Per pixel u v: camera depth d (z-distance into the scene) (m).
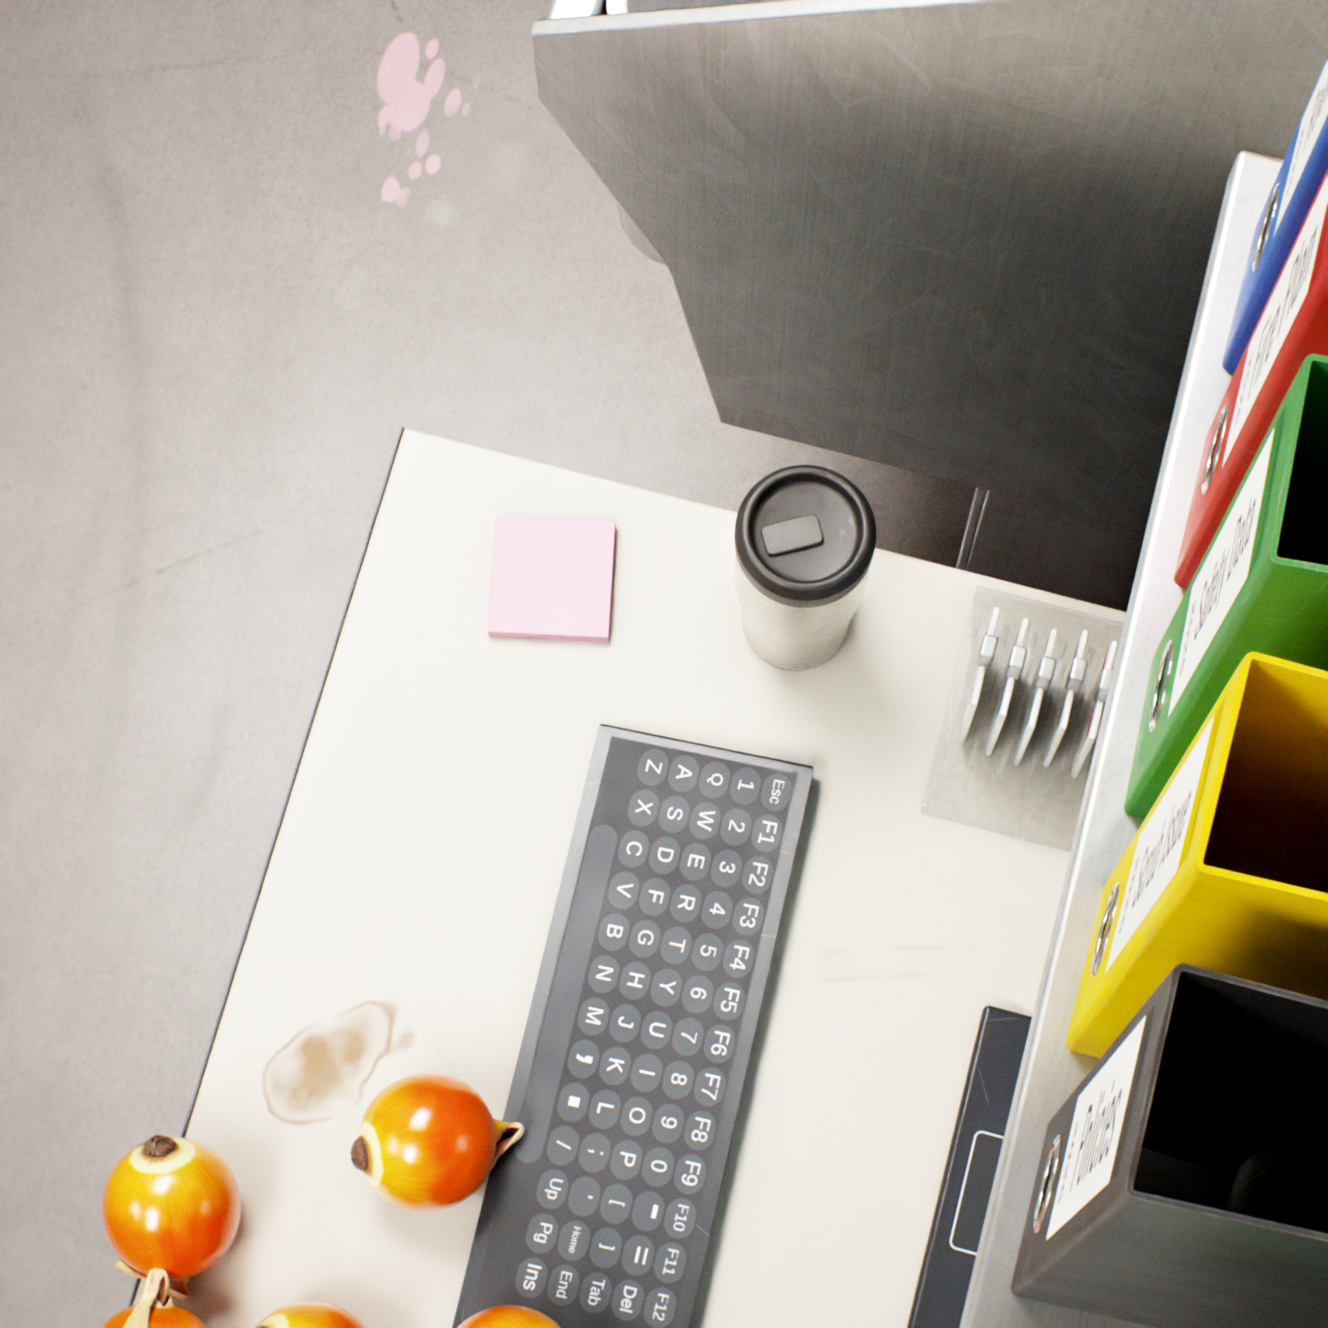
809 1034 1.824
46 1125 2.560
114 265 2.784
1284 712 0.877
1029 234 1.829
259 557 2.703
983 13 1.598
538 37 1.759
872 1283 1.782
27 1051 2.578
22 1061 2.575
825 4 1.645
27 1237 2.533
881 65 1.681
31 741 2.656
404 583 1.907
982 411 2.109
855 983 1.833
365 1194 1.798
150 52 2.846
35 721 2.661
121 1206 1.726
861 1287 1.781
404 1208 1.754
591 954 1.825
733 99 1.767
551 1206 1.782
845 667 1.890
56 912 2.612
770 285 2.003
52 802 2.640
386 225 2.795
